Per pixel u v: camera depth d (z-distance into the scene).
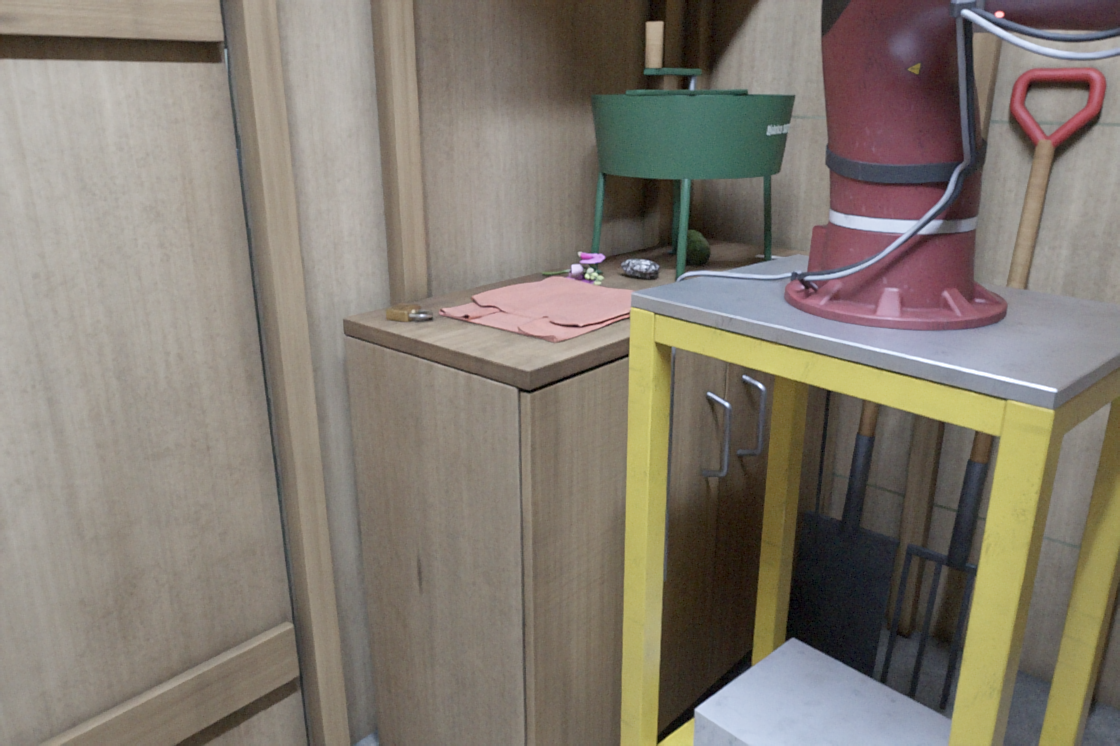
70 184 0.946
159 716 1.143
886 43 0.717
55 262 0.951
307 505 1.224
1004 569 0.678
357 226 1.235
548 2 1.425
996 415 0.658
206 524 1.157
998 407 0.656
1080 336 0.752
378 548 1.279
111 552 1.067
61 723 1.065
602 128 1.365
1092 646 0.920
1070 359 0.689
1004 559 0.676
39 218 0.931
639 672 1.043
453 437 1.093
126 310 1.020
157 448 1.084
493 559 1.098
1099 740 1.451
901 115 0.752
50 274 0.950
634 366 0.935
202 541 1.158
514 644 1.112
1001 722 0.727
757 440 1.371
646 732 1.078
